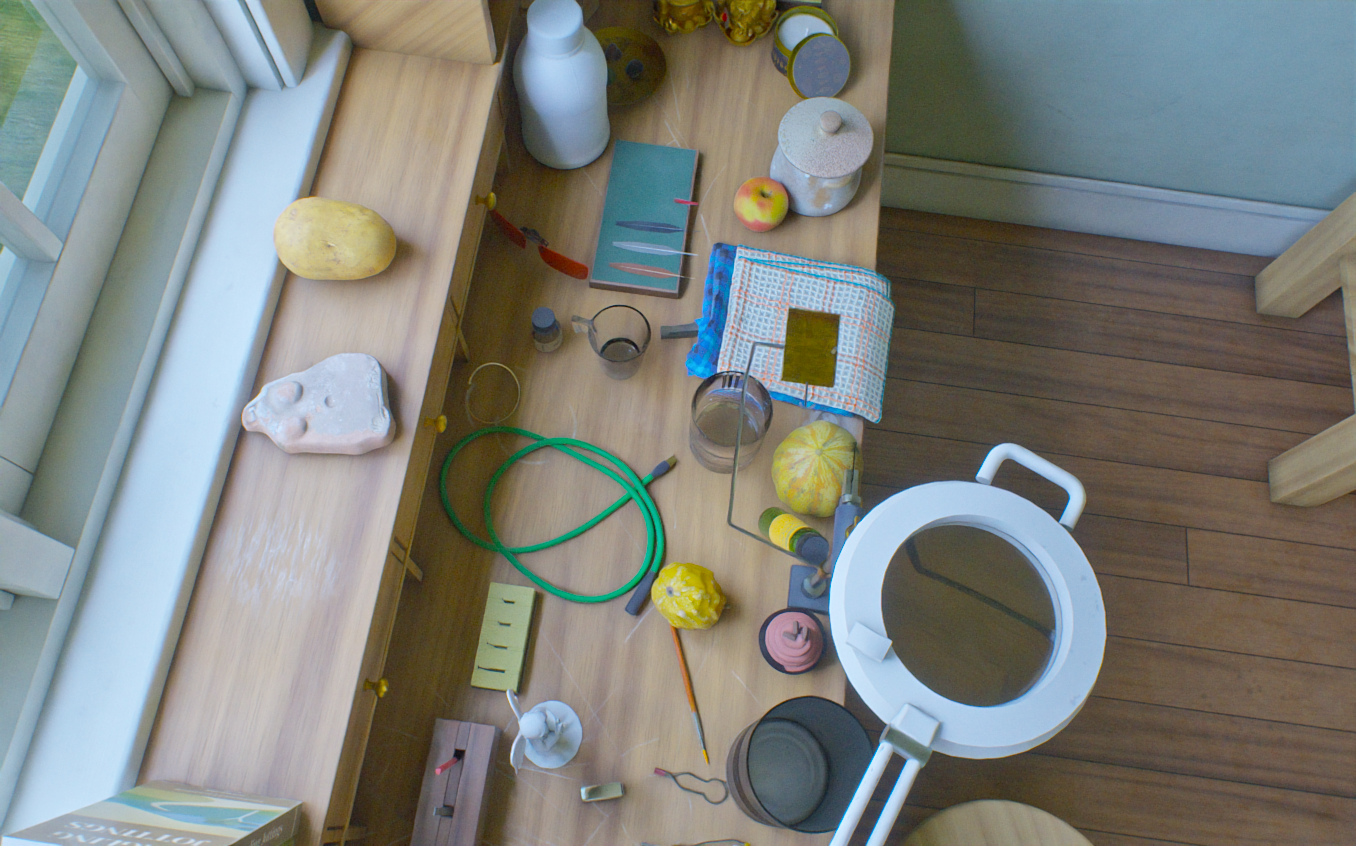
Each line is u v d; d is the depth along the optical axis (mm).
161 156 928
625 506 1073
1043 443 1928
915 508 663
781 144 1126
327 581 851
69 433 836
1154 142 1828
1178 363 1994
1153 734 1752
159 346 885
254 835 696
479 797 923
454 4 958
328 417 868
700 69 1267
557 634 1026
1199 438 1941
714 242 1184
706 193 1207
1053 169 1936
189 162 927
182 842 645
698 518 1071
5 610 786
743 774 834
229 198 944
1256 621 1825
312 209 888
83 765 773
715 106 1249
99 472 826
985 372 1974
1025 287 2040
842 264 1161
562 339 1136
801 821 965
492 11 1056
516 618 1008
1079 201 1992
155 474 852
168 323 895
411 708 997
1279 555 1868
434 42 1012
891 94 1802
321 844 788
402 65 1030
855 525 830
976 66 1710
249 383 898
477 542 1049
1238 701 1776
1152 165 1887
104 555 828
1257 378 1988
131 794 739
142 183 918
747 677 1017
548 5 1046
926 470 1902
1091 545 1863
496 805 969
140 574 824
